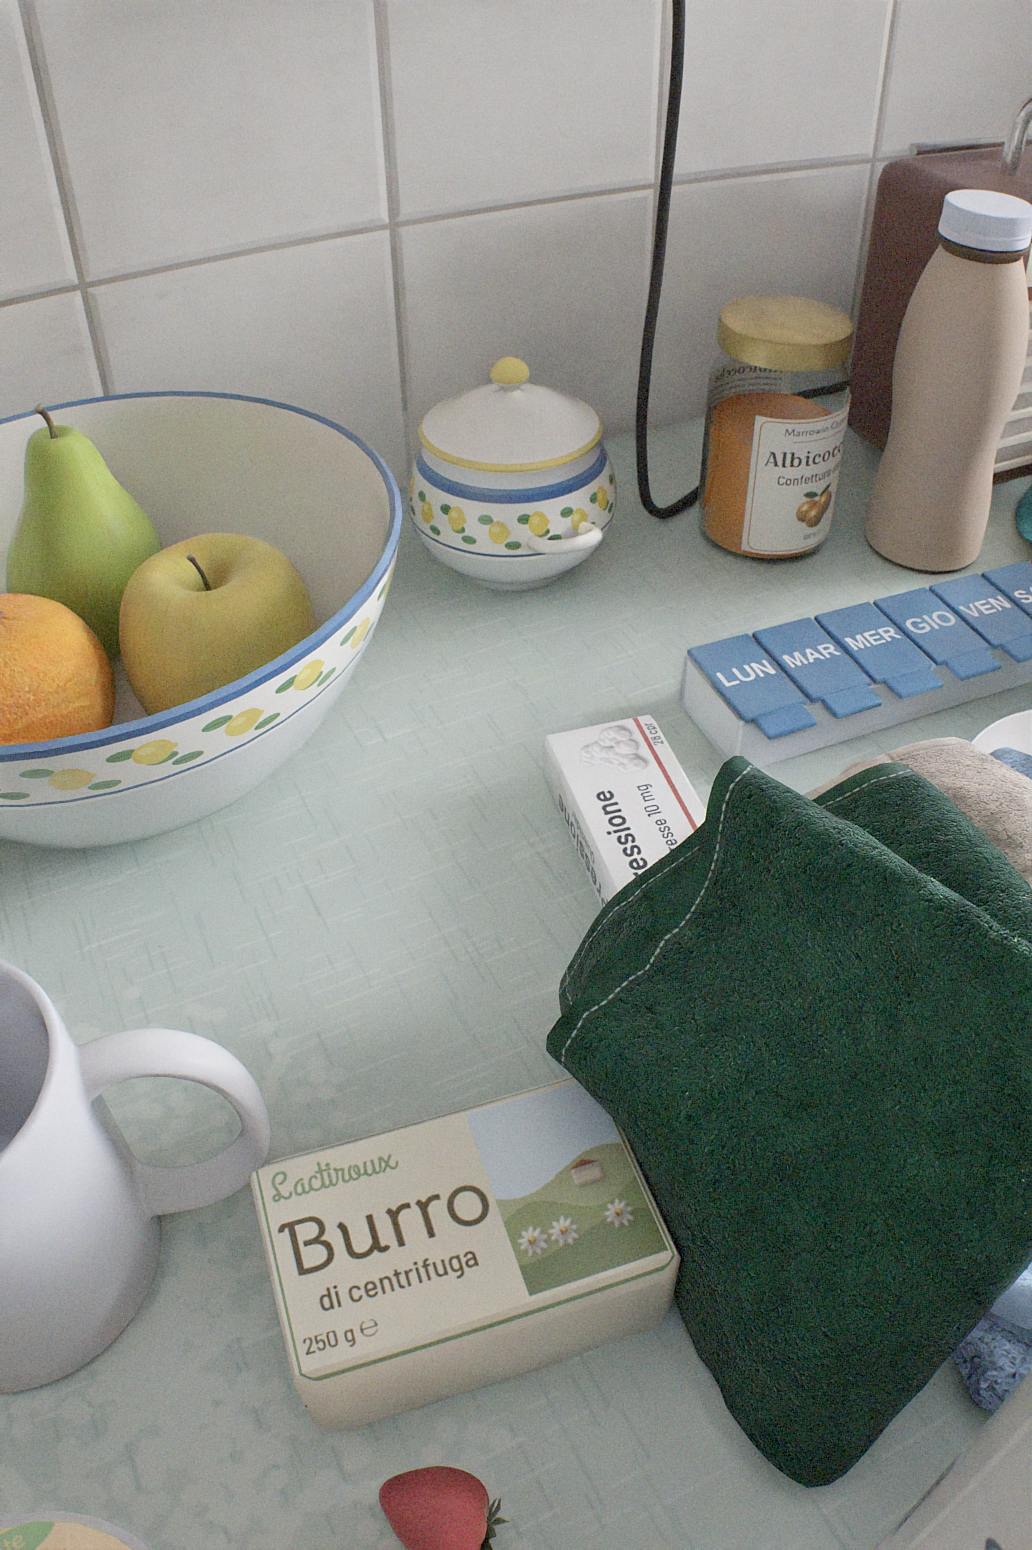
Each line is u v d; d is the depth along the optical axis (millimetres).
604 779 444
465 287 597
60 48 444
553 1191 304
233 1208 341
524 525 525
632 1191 304
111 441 517
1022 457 624
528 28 526
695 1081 294
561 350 647
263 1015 392
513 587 570
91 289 510
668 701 512
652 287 529
